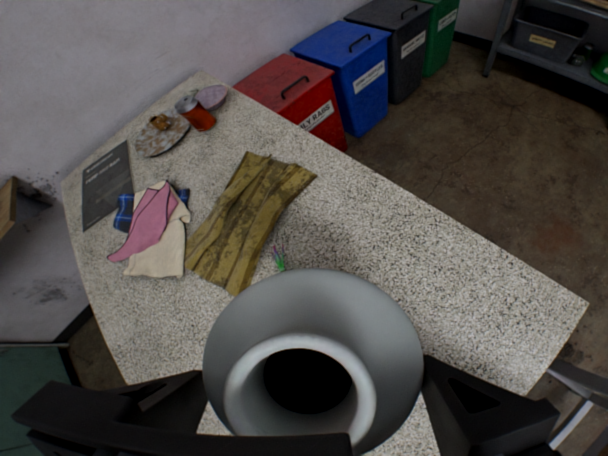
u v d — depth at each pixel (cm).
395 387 7.2
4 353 67.5
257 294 9.5
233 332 8.2
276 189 50.6
